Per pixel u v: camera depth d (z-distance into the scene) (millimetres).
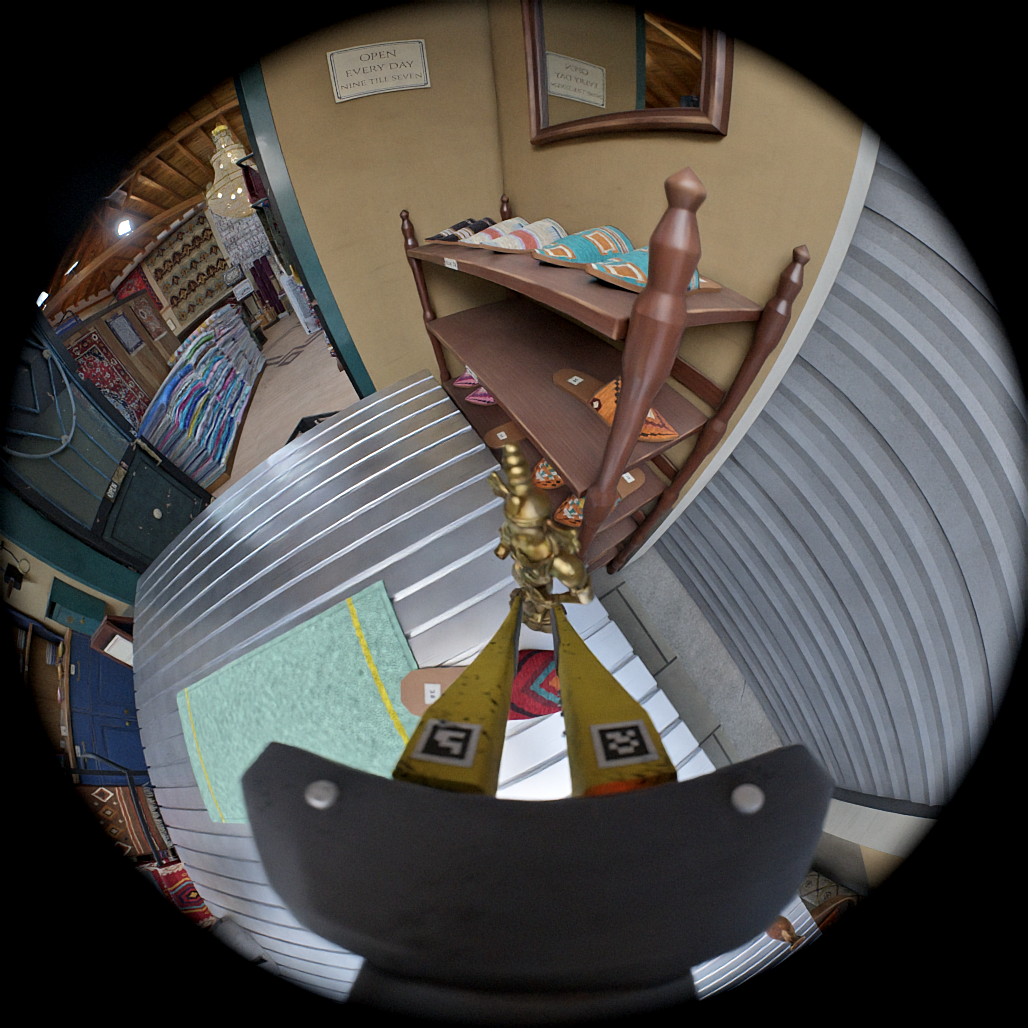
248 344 2251
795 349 270
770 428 458
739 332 288
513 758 250
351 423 551
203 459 1339
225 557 398
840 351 225
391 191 357
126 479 625
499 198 481
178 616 323
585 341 562
